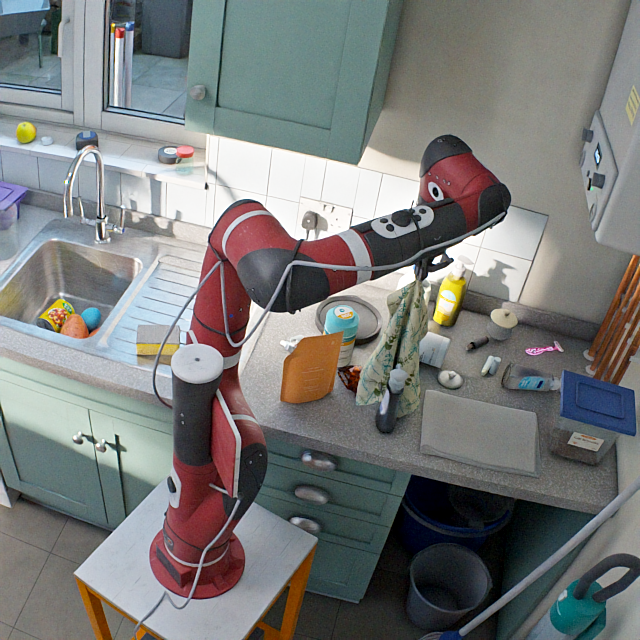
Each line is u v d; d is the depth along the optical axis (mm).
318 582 2141
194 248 2144
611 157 1401
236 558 1495
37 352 1728
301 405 1729
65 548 2278
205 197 2067
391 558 2456
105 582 1413
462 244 1979
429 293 1964
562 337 2064
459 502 2482
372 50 1367
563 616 1312
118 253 2074
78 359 1733
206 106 1522
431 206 1170
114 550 1478
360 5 1311
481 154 1805
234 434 1074
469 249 1984
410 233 1138
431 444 1661
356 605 2293
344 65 1400
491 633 2254
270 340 1886
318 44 1390
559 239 1902
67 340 1774
